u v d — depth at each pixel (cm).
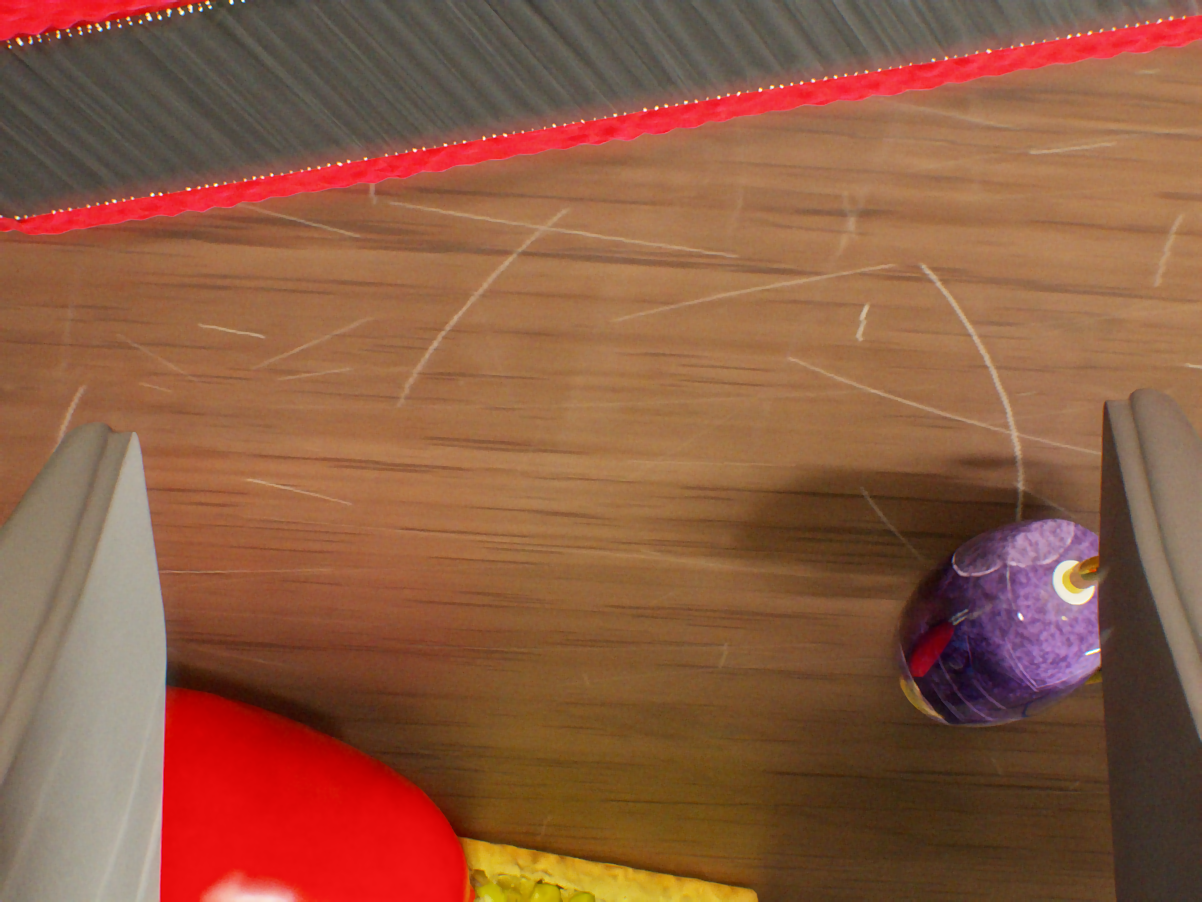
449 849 36.3
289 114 22.2
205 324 27.0
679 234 25.2
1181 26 20.8
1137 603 13.0
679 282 26.0
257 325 27.0
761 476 29.7
